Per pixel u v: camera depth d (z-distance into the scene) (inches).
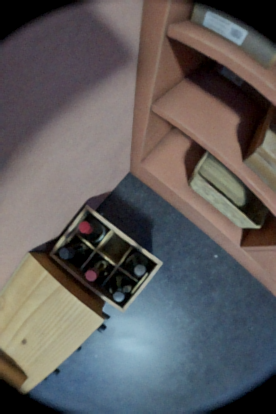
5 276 16.49
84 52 7.14
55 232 22.68
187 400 25.40
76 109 10.62
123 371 27.02
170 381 26.76
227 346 28.69
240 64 6.77
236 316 30.07
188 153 28.88
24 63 5.07
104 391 25.55
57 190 16.21
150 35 8.19
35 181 12.27
